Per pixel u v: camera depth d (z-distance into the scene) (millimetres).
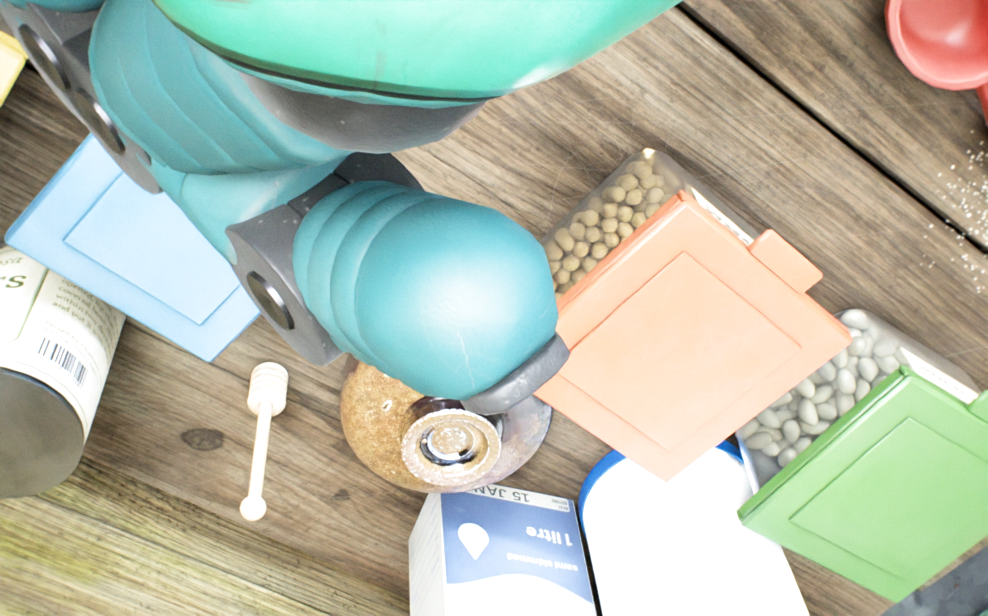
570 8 55
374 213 94
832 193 607
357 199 98
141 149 107
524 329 87
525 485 715
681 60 556
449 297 85
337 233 95
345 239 94
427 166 577
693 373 553
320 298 96
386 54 57
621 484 681
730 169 593
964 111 585
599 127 573
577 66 553
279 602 729
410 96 60
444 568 638
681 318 533
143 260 518
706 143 583
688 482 662
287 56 57
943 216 624
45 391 504
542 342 90
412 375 90
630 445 579
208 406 657
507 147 575
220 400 655
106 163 490
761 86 568
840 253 630
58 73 112
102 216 503
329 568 792
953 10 549
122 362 634
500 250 86
